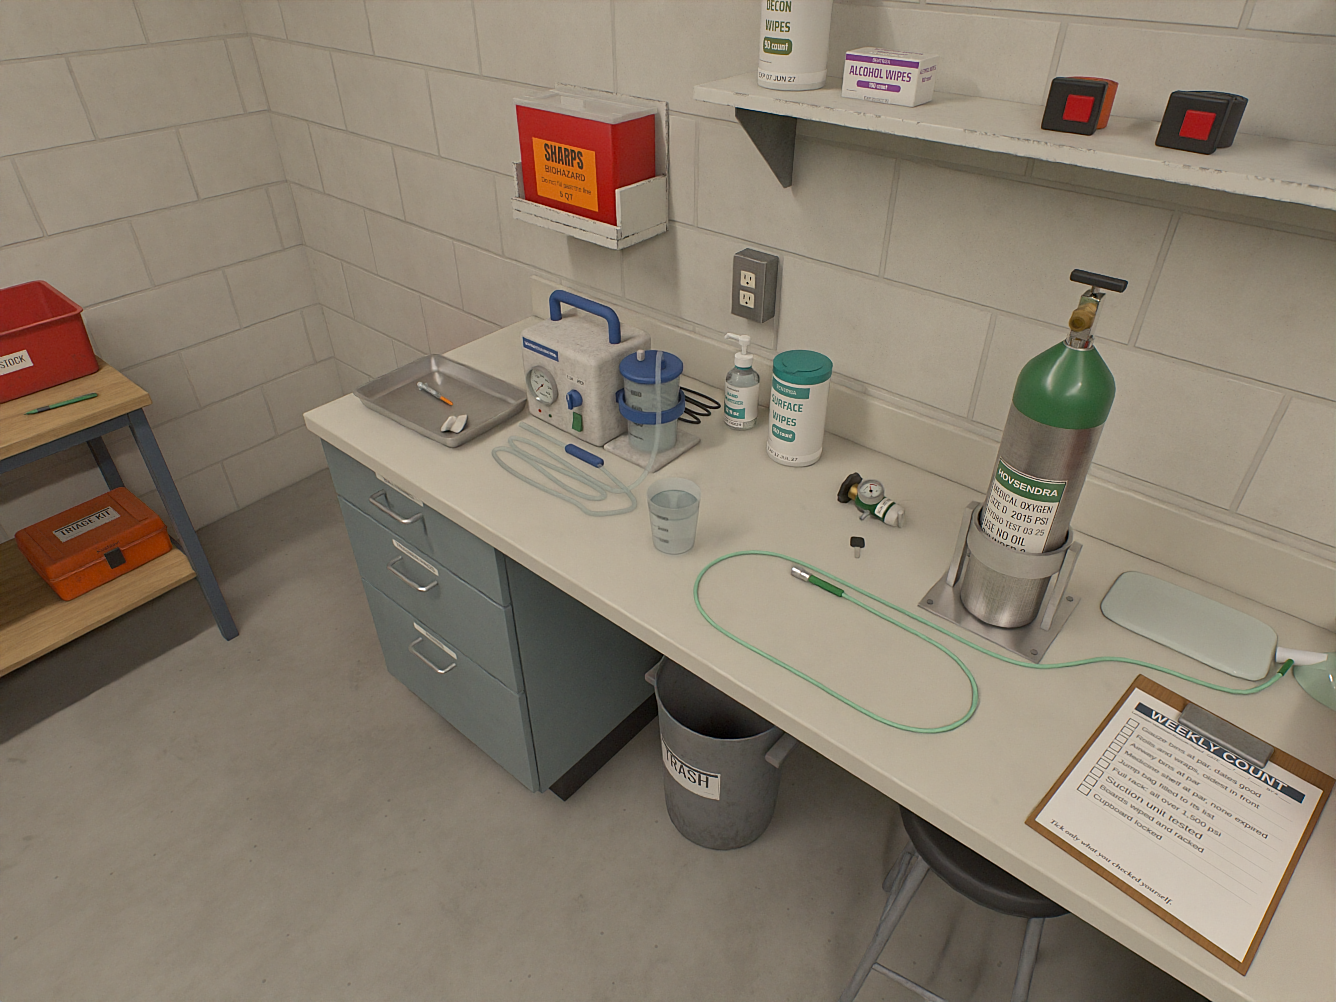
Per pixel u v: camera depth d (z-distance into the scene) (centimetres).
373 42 203.4
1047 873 90.7
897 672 113.7
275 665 234.2
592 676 187.0
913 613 122.9
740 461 155.3
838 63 131.0
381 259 246.5
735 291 159.4
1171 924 85.9
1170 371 119.9
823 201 143.6
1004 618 118.7
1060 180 117.9
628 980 166.8
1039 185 120.0
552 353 153.5
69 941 173.1
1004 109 112.9
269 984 166.3
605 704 196.4
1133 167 93.8
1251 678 111.8
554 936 173.8
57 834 192.6
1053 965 169.1
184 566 229.0
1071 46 109.8
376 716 219.8
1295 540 119.2
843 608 123.8
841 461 155.3
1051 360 99.9
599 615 179.6
